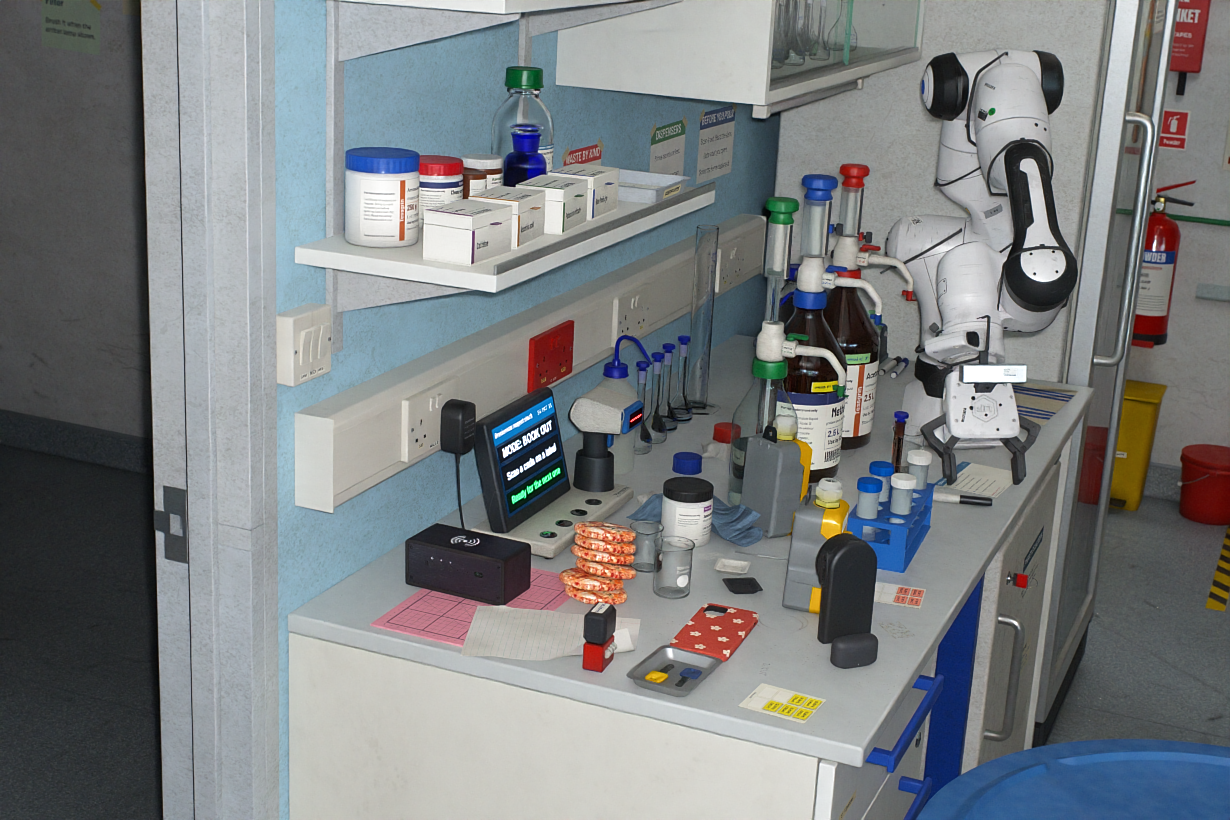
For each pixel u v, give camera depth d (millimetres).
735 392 3288
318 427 2147
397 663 2167
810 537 2261
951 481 2472
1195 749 2075
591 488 2635
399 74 2263
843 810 2038
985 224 2893
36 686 3970
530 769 2127
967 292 2524
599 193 2338
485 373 2509
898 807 2361
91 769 3622
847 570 2184
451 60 2385
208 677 2157
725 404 3209
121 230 5205
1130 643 4507
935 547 2556
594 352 2873
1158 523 5398
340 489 2181
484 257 2042
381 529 2412
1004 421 2484
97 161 5177
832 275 2744
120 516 5019
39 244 5341
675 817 2062
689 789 2045
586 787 2102
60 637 4225
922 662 2189
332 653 2203
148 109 1999
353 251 2066
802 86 2732
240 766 2189
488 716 2133
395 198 2076
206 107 1956
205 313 2022
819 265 2749
